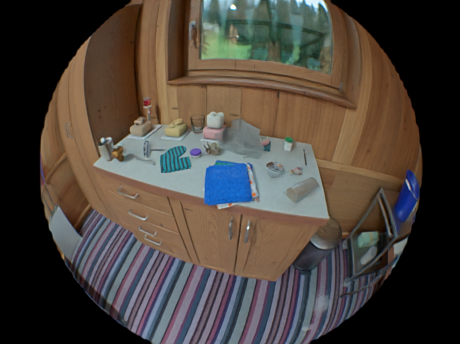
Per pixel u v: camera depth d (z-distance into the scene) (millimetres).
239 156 773
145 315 698
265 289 996
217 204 546
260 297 943
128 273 984
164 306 821
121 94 837
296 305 845
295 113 851
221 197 534
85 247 1028
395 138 679
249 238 685
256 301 916
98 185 982
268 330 686
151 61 842
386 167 817
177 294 931
